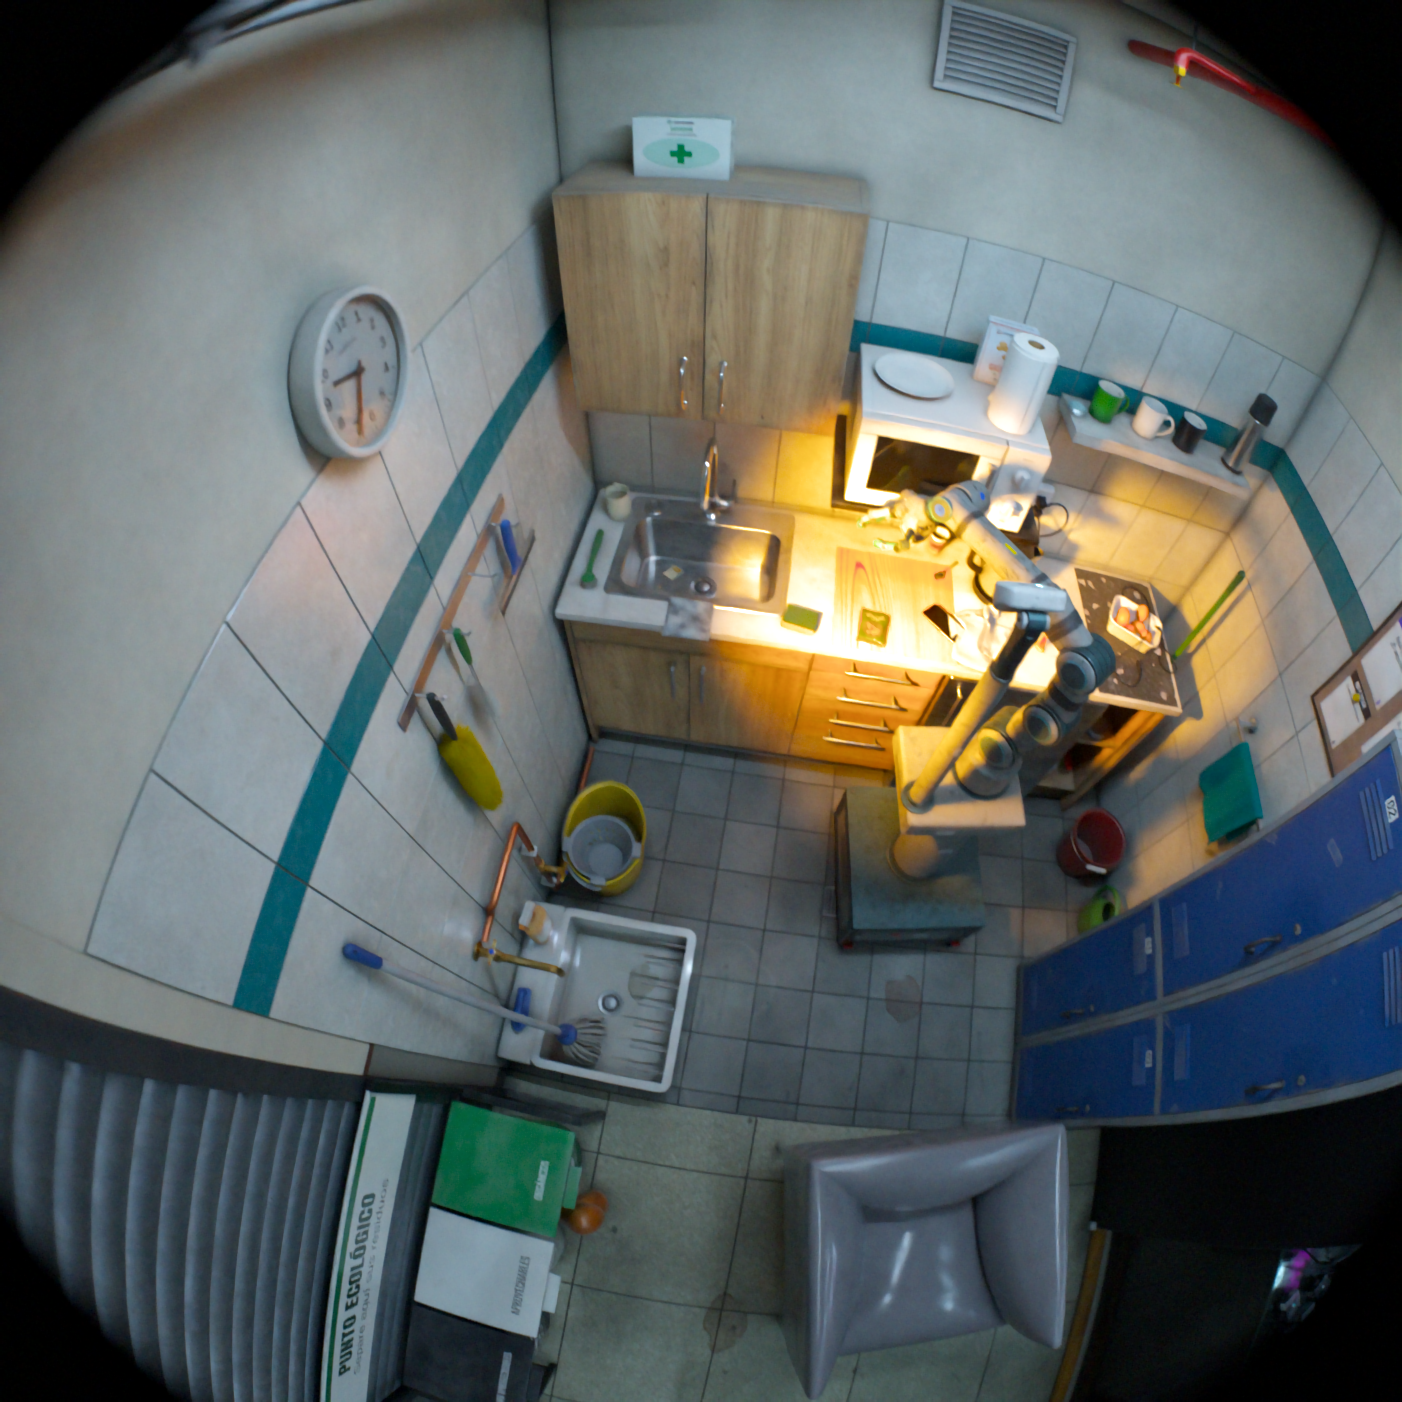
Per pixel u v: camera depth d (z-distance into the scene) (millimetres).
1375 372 974
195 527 613
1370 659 1122
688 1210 1890
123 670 540
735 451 2044
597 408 1653
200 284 500
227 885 740
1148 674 1904
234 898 755
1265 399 1278
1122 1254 1604
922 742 1748
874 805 2312
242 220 517
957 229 1299
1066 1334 1522
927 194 1239
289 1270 803
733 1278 1761
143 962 576
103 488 464
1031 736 1407
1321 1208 769
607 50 1025
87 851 500
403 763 1227
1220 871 1243
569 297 1378
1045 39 786
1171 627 2195
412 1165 1401
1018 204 1194
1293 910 961
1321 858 908
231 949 747
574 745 2550
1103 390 1470
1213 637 1908
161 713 606
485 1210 1423
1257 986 1012
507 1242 1381
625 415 1986
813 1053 2167
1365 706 1134
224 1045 717
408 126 728
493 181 1046
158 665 593
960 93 990
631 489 2250
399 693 1176
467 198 980
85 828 498
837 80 1034
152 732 595
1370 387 1013
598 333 1458
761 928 2396
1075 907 2407
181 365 520
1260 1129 1153
